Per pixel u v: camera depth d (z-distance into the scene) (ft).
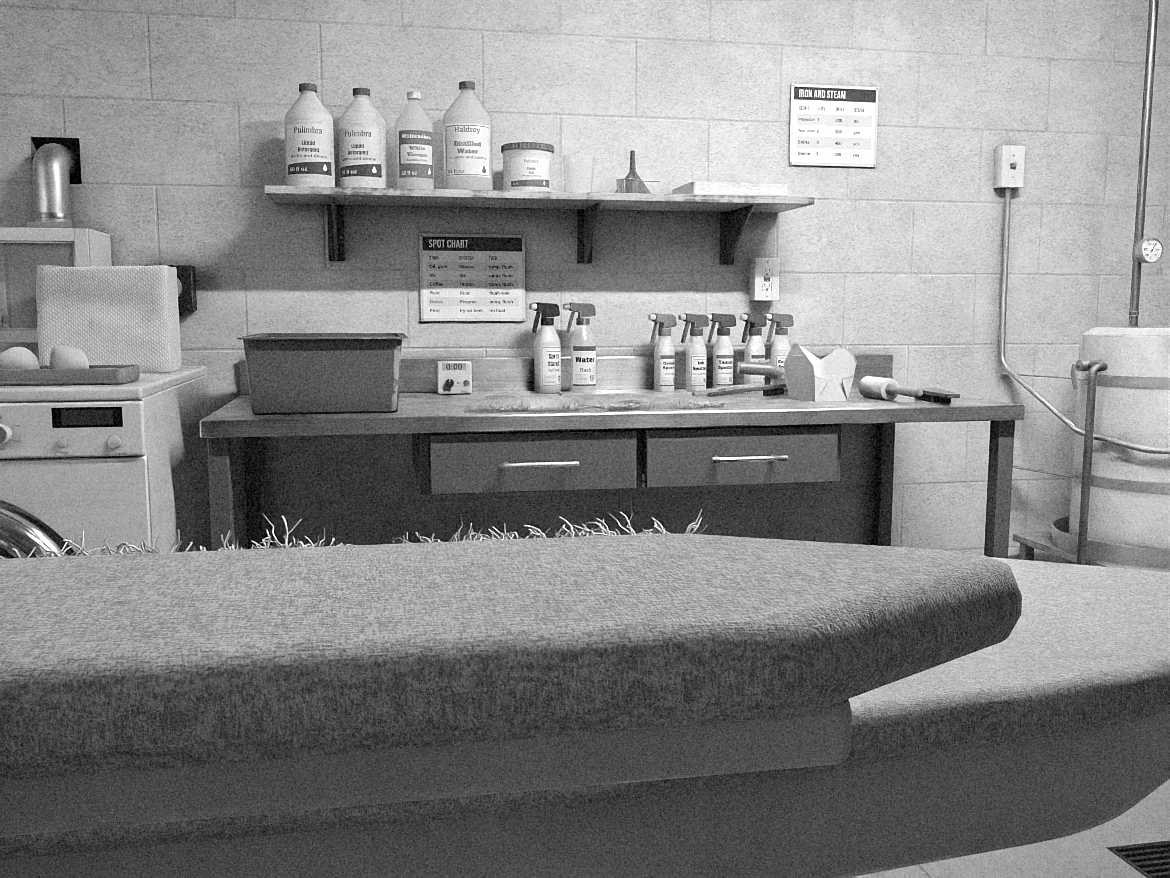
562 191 9.116
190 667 0.679
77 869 1.474
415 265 8.956
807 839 1.738
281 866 1.528
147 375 7.154
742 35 9.248
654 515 9.631
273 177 8.655
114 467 6.114
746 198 8.617
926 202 9.763
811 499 9.906
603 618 0.762
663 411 7.349
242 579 0.872
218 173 8.571
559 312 8.974
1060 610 2.229
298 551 0.974
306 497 9.019
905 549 0.982
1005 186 9.753
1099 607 2.252
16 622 0.752
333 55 8.628
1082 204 10.066
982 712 1.743
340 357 7.114
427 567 0.913
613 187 9.195
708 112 9.274
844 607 0.806
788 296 9.620
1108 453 9.092
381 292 8.930
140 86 8.383
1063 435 10.329
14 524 5.926
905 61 9.559
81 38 8.261
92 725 0.657
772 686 0.749
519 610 0.782
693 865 1.678
